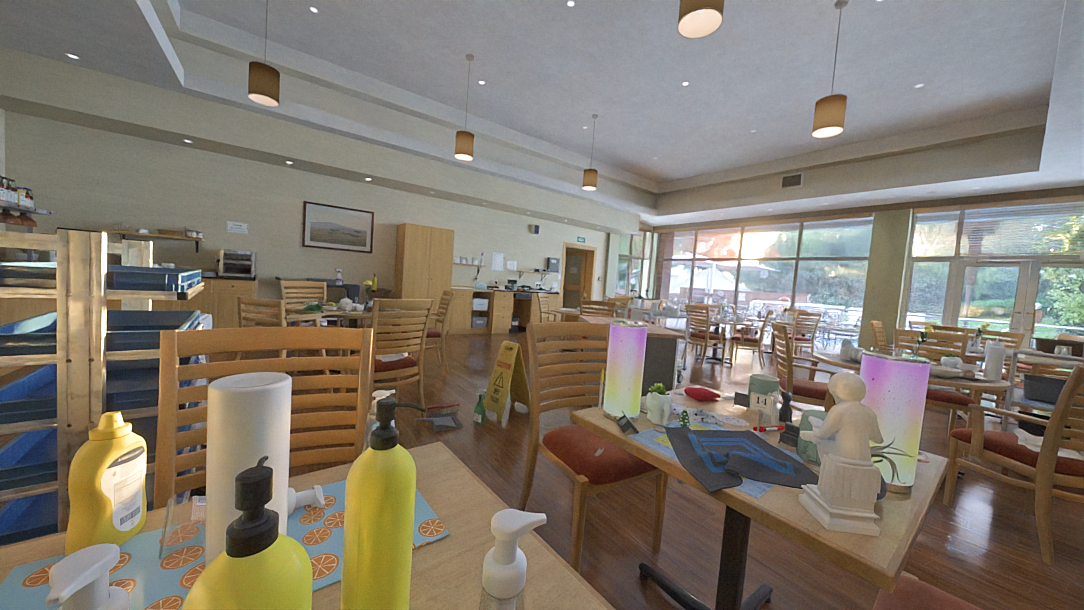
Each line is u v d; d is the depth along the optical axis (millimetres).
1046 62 3943
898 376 825
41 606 420
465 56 4646
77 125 4297
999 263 5810
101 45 3408
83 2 2825
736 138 6479
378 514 378
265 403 404
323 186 5850
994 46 3770
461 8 3812
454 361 4763
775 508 737
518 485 2000
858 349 2650
